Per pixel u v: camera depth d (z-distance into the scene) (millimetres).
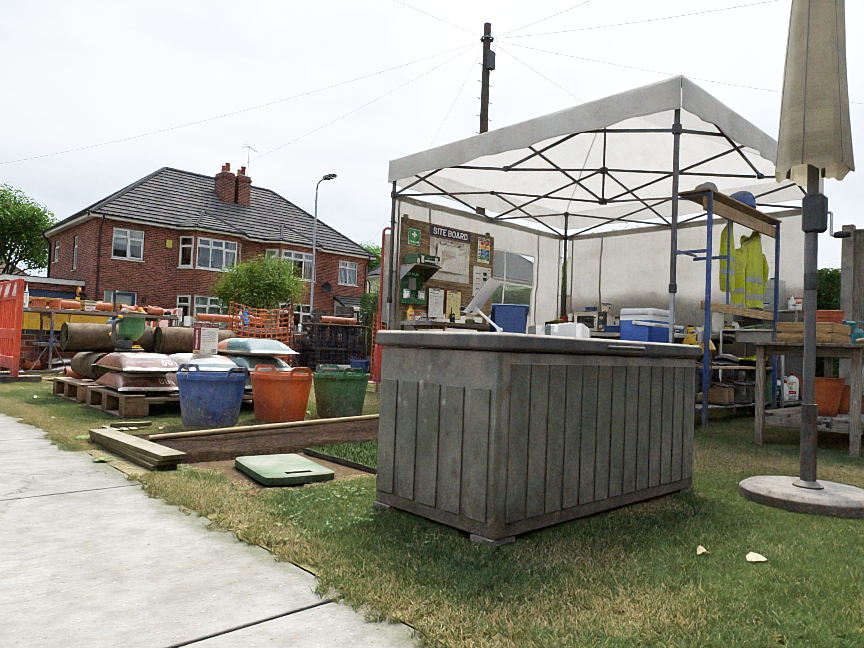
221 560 1465
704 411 4595
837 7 2272
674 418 2285
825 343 3518
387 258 6544
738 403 5152
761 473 2809
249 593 1282
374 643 1089
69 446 2792
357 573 1384
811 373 2288
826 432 4495
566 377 1833
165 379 4091
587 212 8189
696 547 1672
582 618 1207
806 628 1190
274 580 1357
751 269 5381
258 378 3878
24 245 41999
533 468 1724
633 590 1354
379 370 6607
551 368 1778
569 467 1839
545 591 1339
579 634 1133
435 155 5841
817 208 2288
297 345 10809
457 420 1733
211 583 1326
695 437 3953
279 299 24226
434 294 6604
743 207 5122
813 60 2264
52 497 1958
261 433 3255
